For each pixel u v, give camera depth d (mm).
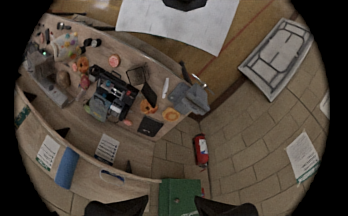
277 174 299
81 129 450
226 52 1038
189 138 1257
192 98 386
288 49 359
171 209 373
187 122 1482
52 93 293
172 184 531
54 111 302
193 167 950
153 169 679
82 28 207
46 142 167
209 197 729
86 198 200
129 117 640
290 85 428
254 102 911
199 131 1545
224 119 1267
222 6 184
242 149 815
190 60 1170
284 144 374
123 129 724
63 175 139
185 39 312
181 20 256
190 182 621
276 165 359
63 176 136
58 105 342
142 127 690
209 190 811
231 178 720
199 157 974
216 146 1164
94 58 348
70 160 220
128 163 529
